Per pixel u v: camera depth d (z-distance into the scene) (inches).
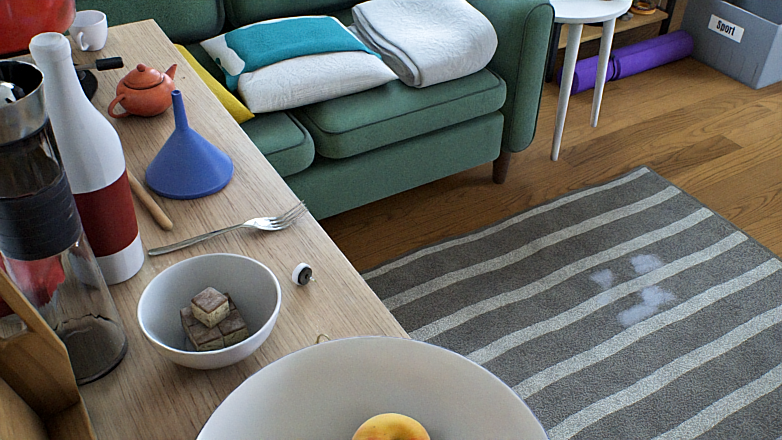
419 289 78.39
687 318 76.21
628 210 89.60
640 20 117.57
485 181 93.95
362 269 80.95
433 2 81.83
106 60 46.05
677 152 100.09
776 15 119.38
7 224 24.56
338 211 78.86
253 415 25.32
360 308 32.93
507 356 71.57
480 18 78.56
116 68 46.15
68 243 26.01
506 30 79.77
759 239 86.58
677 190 92.83
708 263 82.70
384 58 80.11
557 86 113.12
